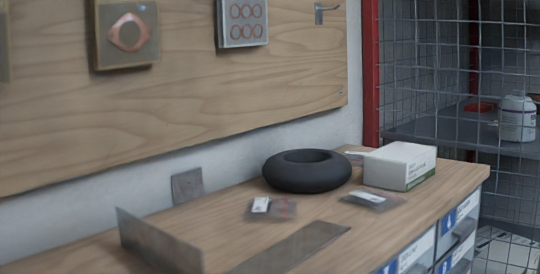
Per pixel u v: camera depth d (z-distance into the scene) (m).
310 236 0.653
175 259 0.537
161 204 0.770
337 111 1.098
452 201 0.777
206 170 0.833
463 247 0.884
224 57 0.805
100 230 0.690
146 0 0.657
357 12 1.115
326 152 0.888
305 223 0.701
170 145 0.745
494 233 1.598
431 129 1.199
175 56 0.731
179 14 0.726
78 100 0.621
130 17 0.639
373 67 1.134
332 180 0.806
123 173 0.711
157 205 0.764
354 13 1.106
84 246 0.635
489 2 1.640
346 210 0.742
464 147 1.053
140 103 0.696
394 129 1.212
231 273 0.560
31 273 0.552
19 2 0.537
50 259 0.593
